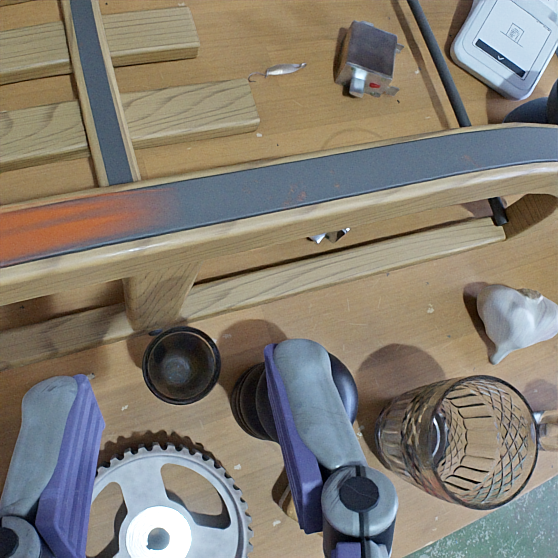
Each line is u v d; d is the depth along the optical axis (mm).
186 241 173
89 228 162
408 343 428
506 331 411
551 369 457
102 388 363
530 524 1271
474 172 209
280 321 406
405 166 197
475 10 491
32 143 369
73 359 362
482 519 1243
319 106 463
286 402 99
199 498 361
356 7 503
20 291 169
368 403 407
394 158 197
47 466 89
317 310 416
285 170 184
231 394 383
